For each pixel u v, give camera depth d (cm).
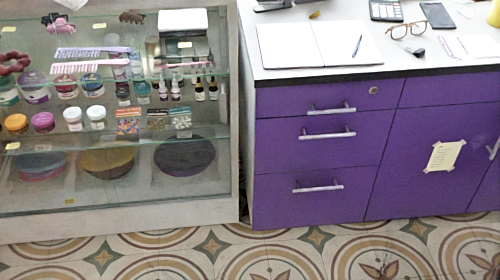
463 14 146.7
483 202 175.6
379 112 138.7
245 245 177.0
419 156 154.1
